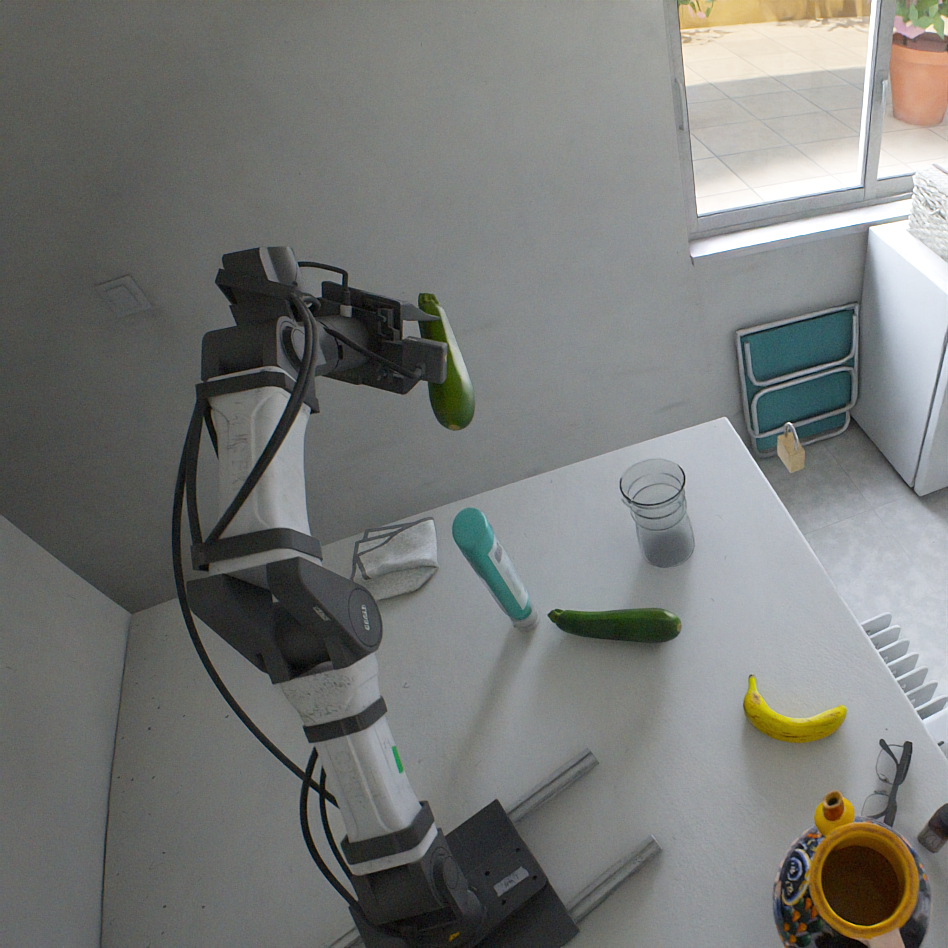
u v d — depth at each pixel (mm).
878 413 2508
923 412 2208
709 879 720
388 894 543
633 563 985
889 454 2550
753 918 698
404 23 1185
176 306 1337
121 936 634
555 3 1285
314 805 742
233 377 473
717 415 2442
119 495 1561
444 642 887
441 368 663
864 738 831
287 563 446
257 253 506
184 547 1767
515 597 823
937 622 2169
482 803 758
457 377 707
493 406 1959
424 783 768
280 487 475
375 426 1813
